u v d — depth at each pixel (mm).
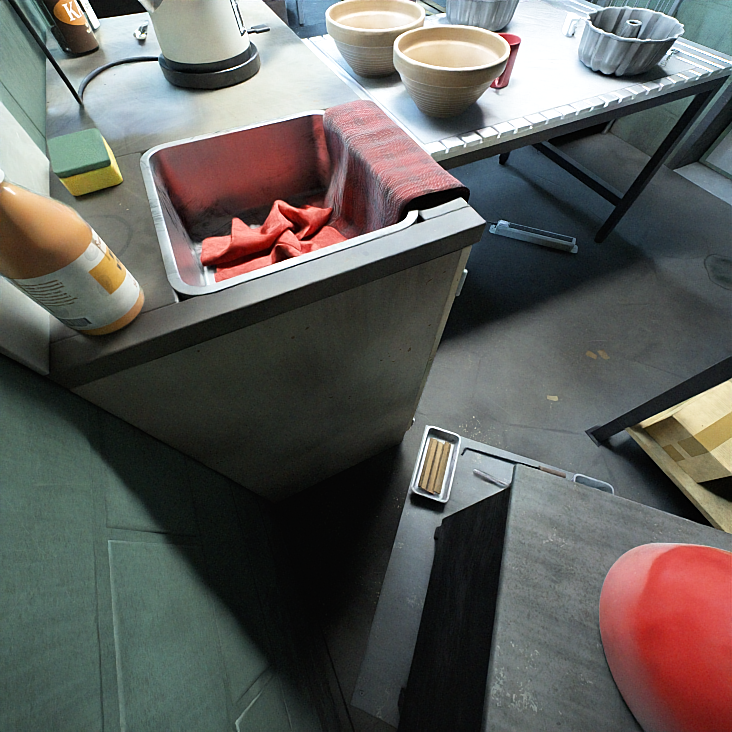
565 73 1028
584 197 1849
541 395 1249
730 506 906
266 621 605
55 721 205
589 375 1290
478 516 588
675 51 1100
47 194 436
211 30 545
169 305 346
